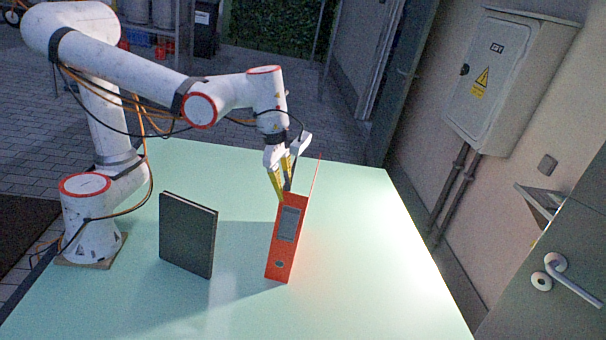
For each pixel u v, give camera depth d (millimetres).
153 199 1273
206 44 5804
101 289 916
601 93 1366
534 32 1520
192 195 1340
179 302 929
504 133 1731
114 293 913
